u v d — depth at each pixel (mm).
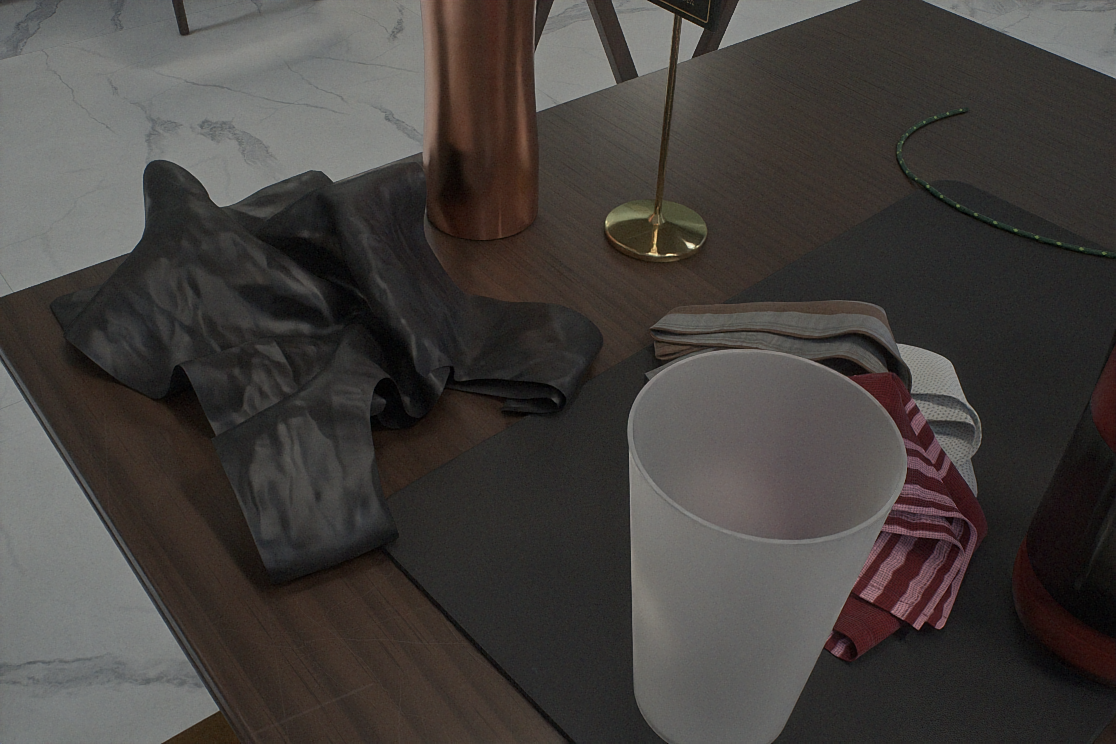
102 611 1378
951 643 474
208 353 605
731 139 815
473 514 521
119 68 2514
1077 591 433
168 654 1334
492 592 487
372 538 492
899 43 954
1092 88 899
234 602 483
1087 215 750
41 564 1431
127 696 1288
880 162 796
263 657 462
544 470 545
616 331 637
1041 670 465
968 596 493
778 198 754
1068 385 607
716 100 862
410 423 568
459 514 521
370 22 2750
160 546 506
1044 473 554
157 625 1365
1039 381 609
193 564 498
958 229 724
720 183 767
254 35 2671
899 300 662
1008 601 492
